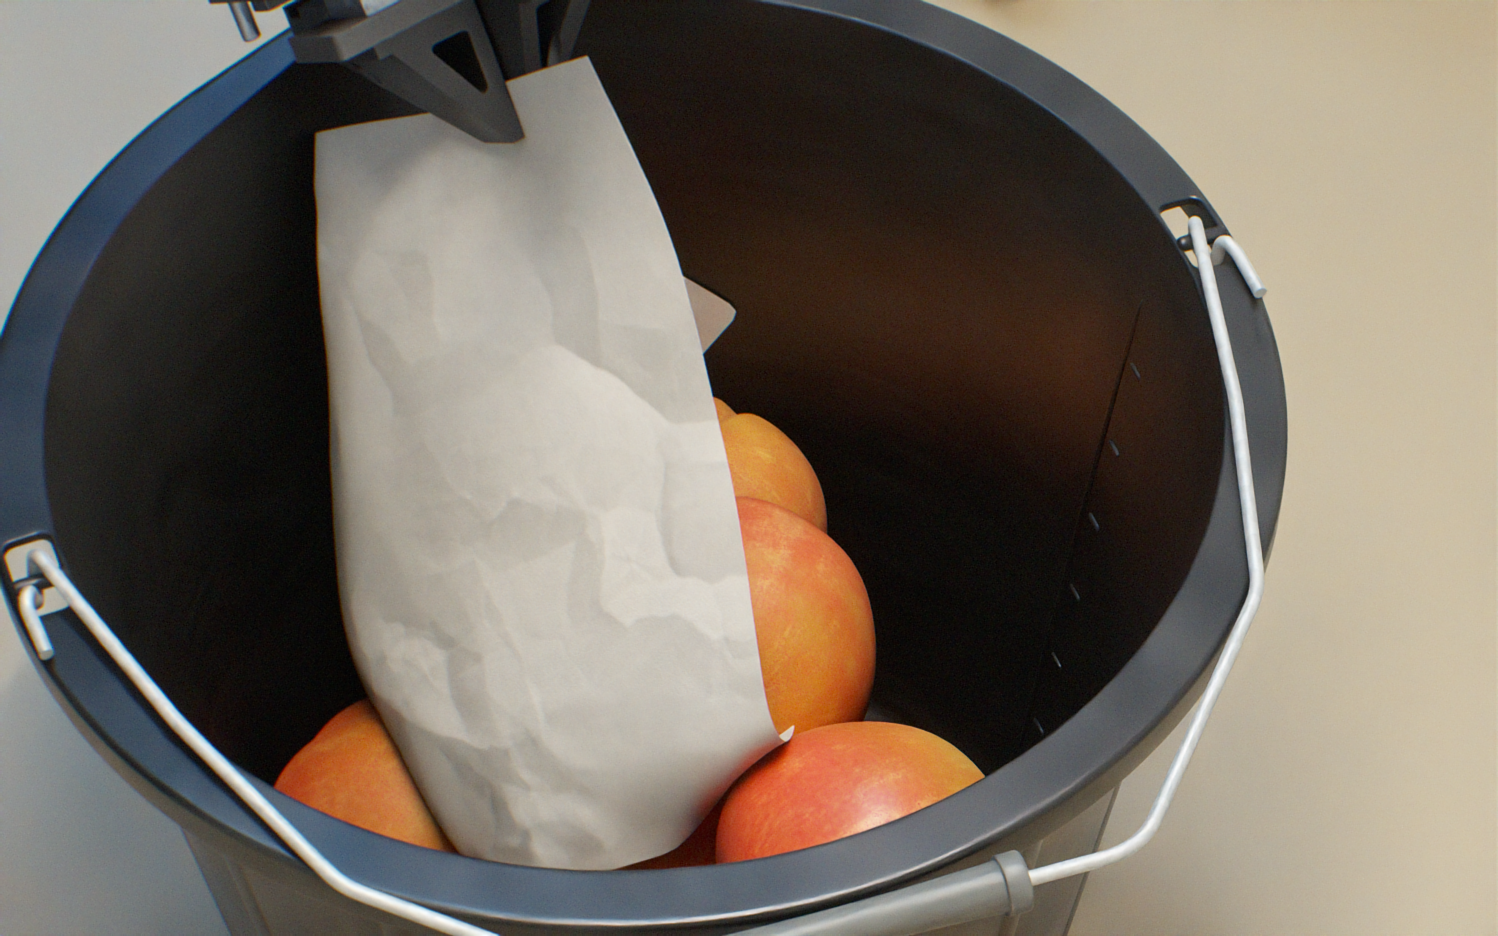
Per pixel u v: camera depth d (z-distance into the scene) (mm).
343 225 1047
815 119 1098
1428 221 1419
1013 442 1133
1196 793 1251
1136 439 1070
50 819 1204
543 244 1023
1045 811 913
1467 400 1366
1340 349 1376
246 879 967
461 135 1036
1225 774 1257
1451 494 1339
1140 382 1062
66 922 1181
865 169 1104
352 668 1181
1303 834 1245
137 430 1029
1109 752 924
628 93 1096
